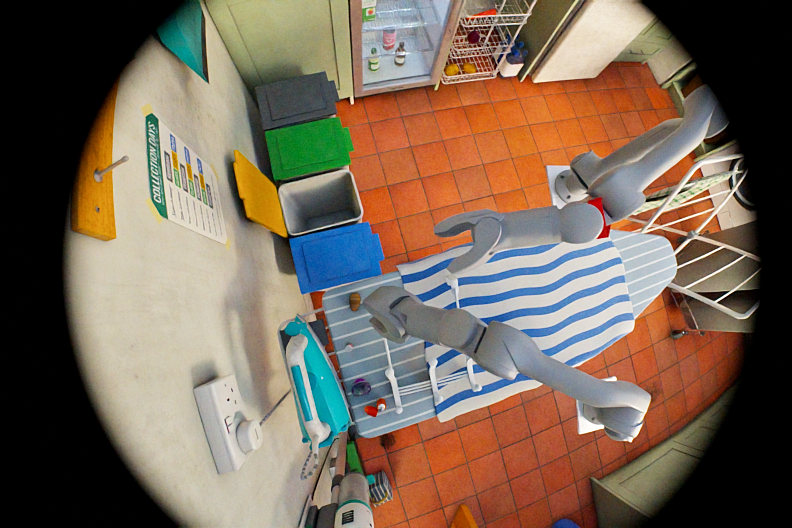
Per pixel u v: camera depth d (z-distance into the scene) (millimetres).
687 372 1836
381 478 1435
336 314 738
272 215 1047
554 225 479
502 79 1913
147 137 466
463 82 1869
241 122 1127
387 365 738
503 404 1643
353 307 728
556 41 1592
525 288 811
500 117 1871
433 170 1762
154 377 363
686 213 1997
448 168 1776
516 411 1648
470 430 1602
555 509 1603
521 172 1839
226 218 773
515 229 502
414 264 780
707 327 1600
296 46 1211
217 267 652
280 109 1206
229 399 480
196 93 725
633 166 428
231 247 761
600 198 453
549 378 411
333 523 648
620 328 830
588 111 1979
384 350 742
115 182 368
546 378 413
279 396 805
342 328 735
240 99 1179
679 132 392
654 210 1952
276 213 1098
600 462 1677
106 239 325
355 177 1695
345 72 1450
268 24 1058
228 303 661
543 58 1740
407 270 772
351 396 718
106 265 325
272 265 1099
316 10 1068
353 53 1348
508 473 1597
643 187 429
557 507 1606
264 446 620
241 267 796
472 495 1558
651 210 1948
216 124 841
